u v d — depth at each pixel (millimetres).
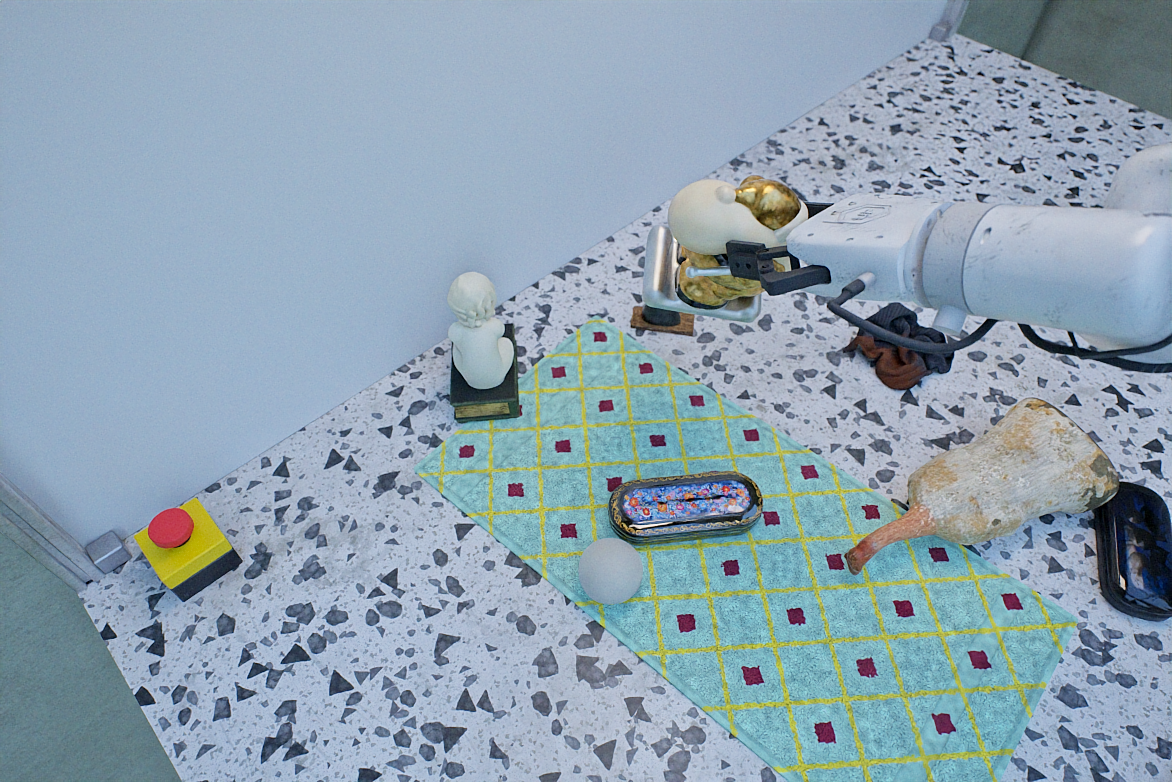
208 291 728
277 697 734
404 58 728
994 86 1411
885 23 1361
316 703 730
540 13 809
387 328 930
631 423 930
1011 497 795
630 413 940
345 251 815
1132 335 444
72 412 704
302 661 755
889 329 1005
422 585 804
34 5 510
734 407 946
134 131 599
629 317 1045
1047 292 458
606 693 737
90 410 715
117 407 734
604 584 746
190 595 791
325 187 751
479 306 831
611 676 747
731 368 990
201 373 778
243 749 705
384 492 874
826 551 826
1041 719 723
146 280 678
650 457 900
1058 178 1240
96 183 602
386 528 846
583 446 909
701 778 691
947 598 793
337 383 926
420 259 900
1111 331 447
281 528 845
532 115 889
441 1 719
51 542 735
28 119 545
